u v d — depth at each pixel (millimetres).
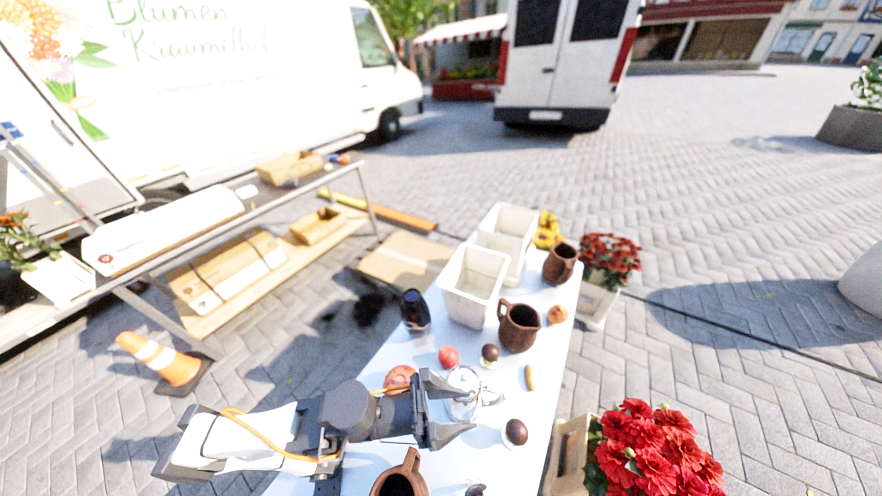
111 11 1691
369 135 5944
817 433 837
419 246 1844
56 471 953
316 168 1733
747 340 1176
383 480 458
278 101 2961
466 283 1041
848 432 816
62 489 900
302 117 3279
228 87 2499
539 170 3219
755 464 806
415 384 341
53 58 1535
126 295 952
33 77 1398
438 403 686
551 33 3345
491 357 701
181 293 1261
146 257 982
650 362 1156
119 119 1923
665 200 2345
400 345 844
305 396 1188
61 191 1648
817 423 861
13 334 1399
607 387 1092
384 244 1906
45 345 1547
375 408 316
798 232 1781
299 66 3033
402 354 816
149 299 1856
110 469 966
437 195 2879
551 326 847
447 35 7827
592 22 3051
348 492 545
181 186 2620
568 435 966
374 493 430
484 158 3805
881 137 2779
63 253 1597
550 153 3726
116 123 1916
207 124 2450
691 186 2529
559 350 775
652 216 2147
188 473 315
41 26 1440
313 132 3483
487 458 576
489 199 2680
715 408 968
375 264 1721
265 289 1539
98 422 1127
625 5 2799
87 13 1596
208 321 1362
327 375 1268
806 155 2968
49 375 1354
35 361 1441
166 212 1081
